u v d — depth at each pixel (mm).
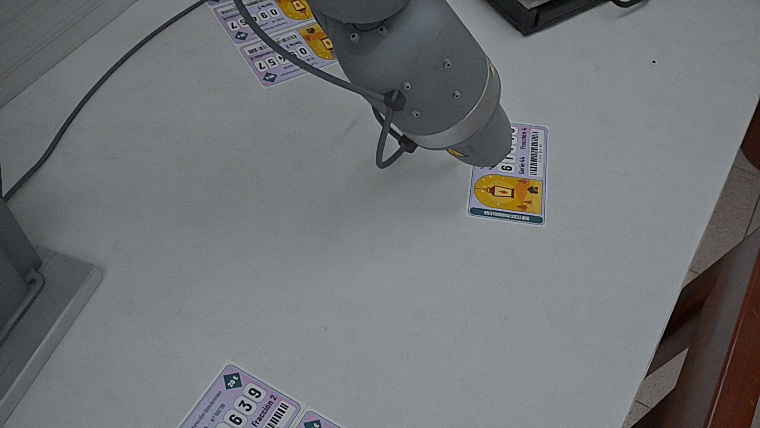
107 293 541
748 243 525
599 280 558
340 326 530
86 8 686
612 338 529
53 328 504
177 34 710
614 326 535
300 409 492
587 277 559
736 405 433
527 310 541
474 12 740
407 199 599
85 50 694
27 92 659
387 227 582
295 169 614
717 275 550
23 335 499
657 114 662
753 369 448
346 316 535
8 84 645
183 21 721
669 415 483
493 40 715
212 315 532
